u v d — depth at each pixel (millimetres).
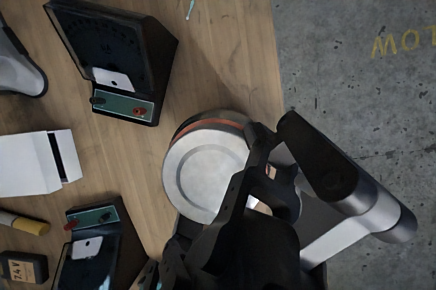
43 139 284
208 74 292
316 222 58
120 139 327
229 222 75
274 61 279
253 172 89
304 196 68
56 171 299
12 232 389
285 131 88
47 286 409
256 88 289
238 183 86
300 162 67
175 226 149
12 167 281
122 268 309
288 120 91
